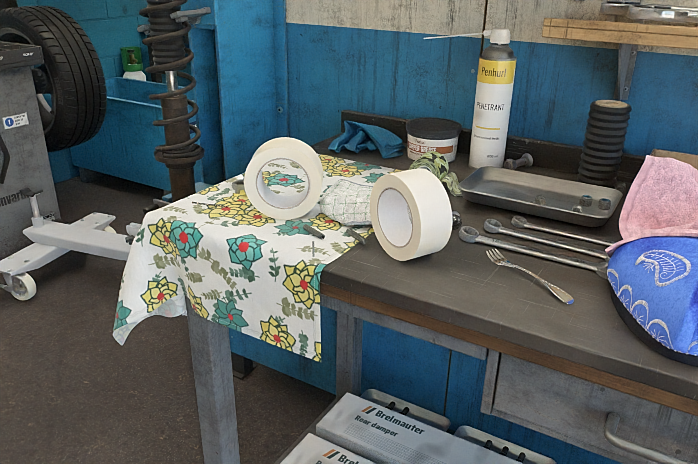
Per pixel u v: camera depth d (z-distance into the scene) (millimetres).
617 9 997
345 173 1126
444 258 817
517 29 1145
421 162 1034
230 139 1382
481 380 1481
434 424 1514
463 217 946
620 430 677
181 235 902
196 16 1230
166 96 1215
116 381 1973
